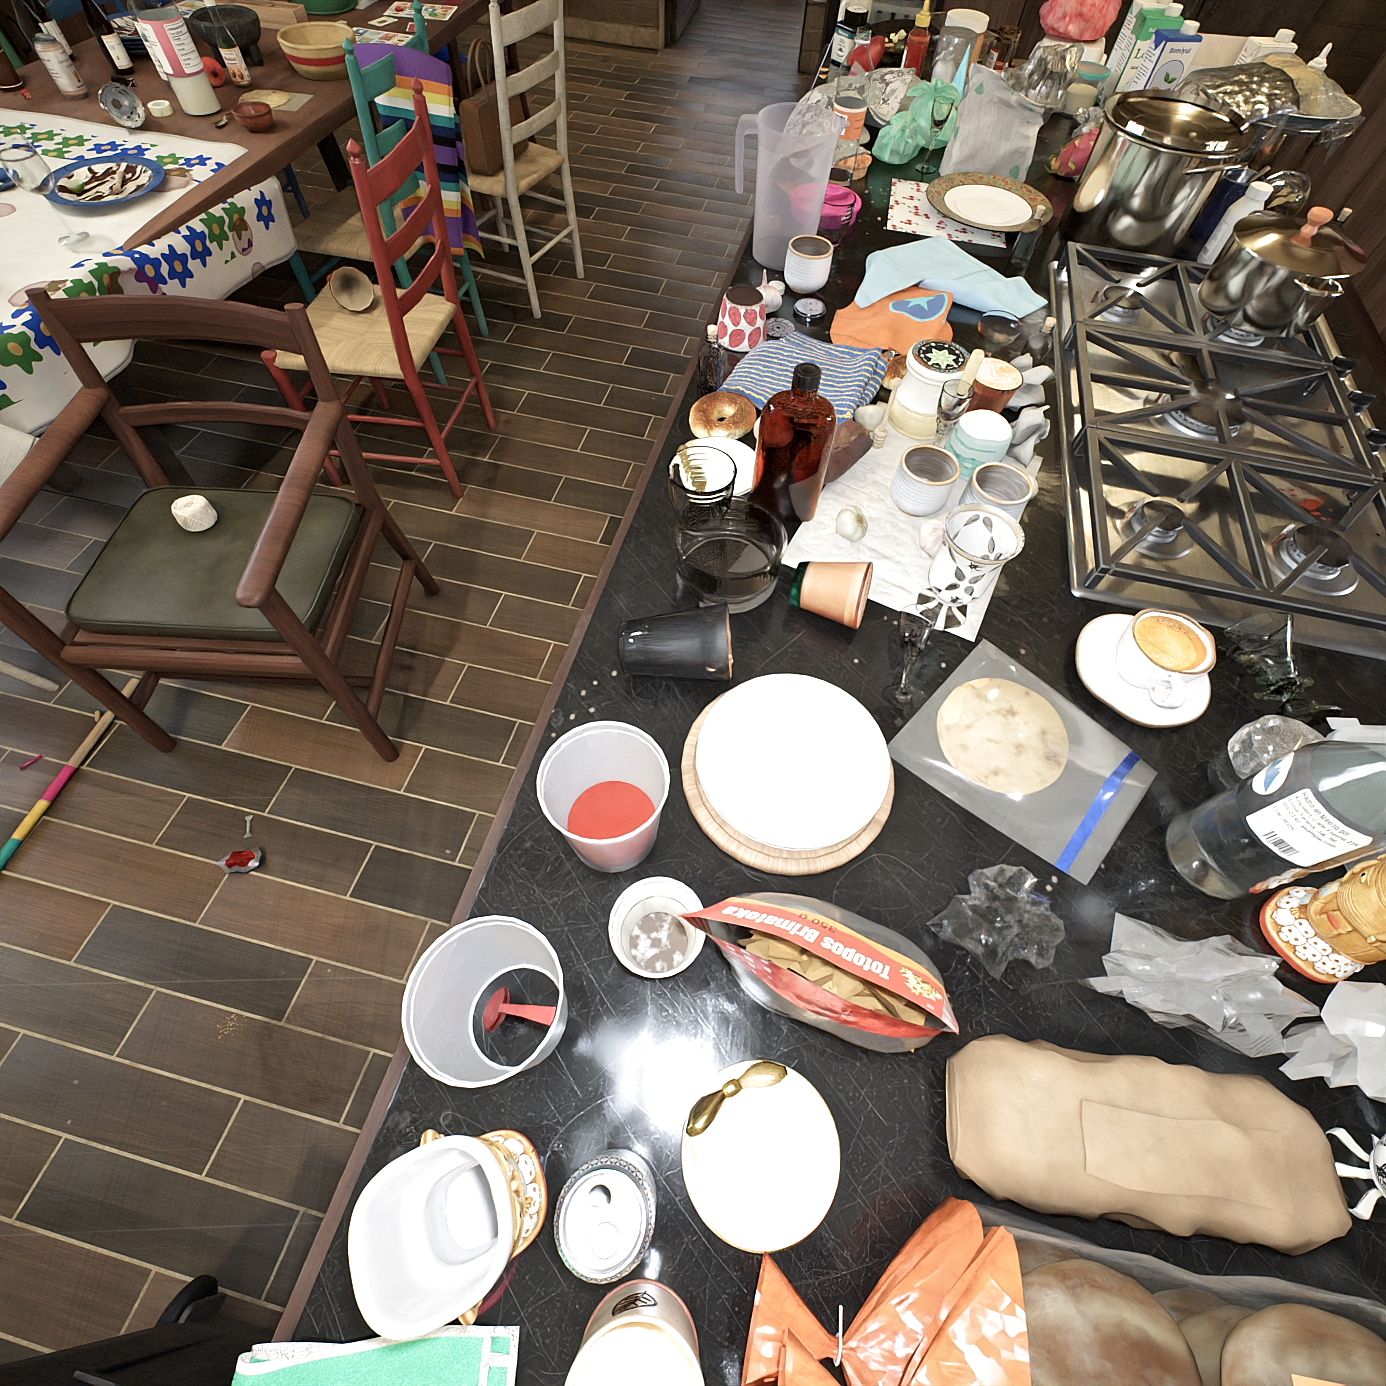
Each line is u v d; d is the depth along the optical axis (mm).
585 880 659
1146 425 1075
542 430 2404
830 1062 586
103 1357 848
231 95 1966
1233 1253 530
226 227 1707
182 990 1414
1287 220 1110
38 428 1411
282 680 1631
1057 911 665
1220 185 1353
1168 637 765
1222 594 841
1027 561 912
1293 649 853
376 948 1474
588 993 606
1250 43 1548
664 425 1068
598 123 3810
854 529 886
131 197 1582
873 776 683
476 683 1840
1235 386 1143
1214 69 1419
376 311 1982
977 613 860
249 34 2010
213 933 1475
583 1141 548
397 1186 430
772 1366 432
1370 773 574
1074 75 1621
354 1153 559
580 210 3267
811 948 479
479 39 2232
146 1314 1152
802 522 931
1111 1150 471
